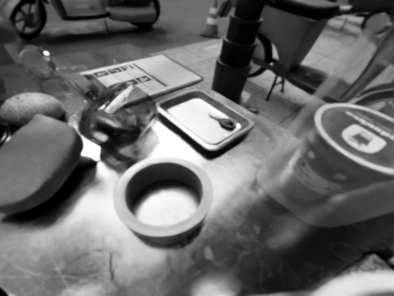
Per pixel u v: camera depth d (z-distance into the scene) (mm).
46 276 169
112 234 199
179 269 185
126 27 2609
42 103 277
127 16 2285
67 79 372
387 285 58
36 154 198
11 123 268
